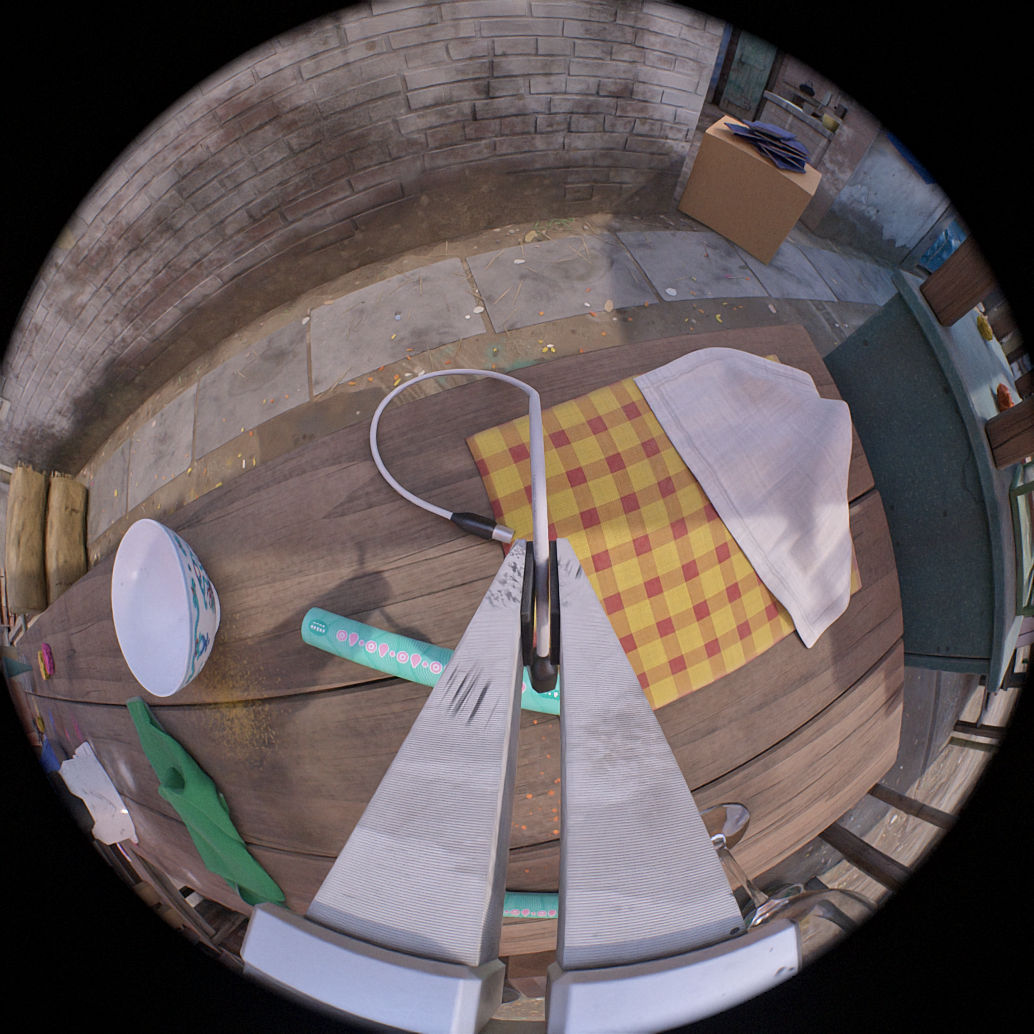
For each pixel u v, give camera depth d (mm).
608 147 831
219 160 400
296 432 1041
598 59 416
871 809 703
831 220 1073
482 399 228
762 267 1151
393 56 320
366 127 564
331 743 193
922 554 205
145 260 530
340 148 606
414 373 1065
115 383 877
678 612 203
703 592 205
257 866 156
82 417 836
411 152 725
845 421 177
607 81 514
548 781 188
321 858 174
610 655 58
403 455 223
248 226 719
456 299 1110
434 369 1066
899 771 725
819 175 631
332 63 266
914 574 219
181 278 724
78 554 891
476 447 221
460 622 206
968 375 106
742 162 756
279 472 224
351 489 220
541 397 228
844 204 898
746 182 838
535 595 100
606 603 205
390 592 209
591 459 219
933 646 182
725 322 1090
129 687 193
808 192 662
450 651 188
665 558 209
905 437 206
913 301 128
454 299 1111
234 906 140
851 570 202
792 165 633
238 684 199
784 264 1164
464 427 225
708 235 1179
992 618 95
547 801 185
